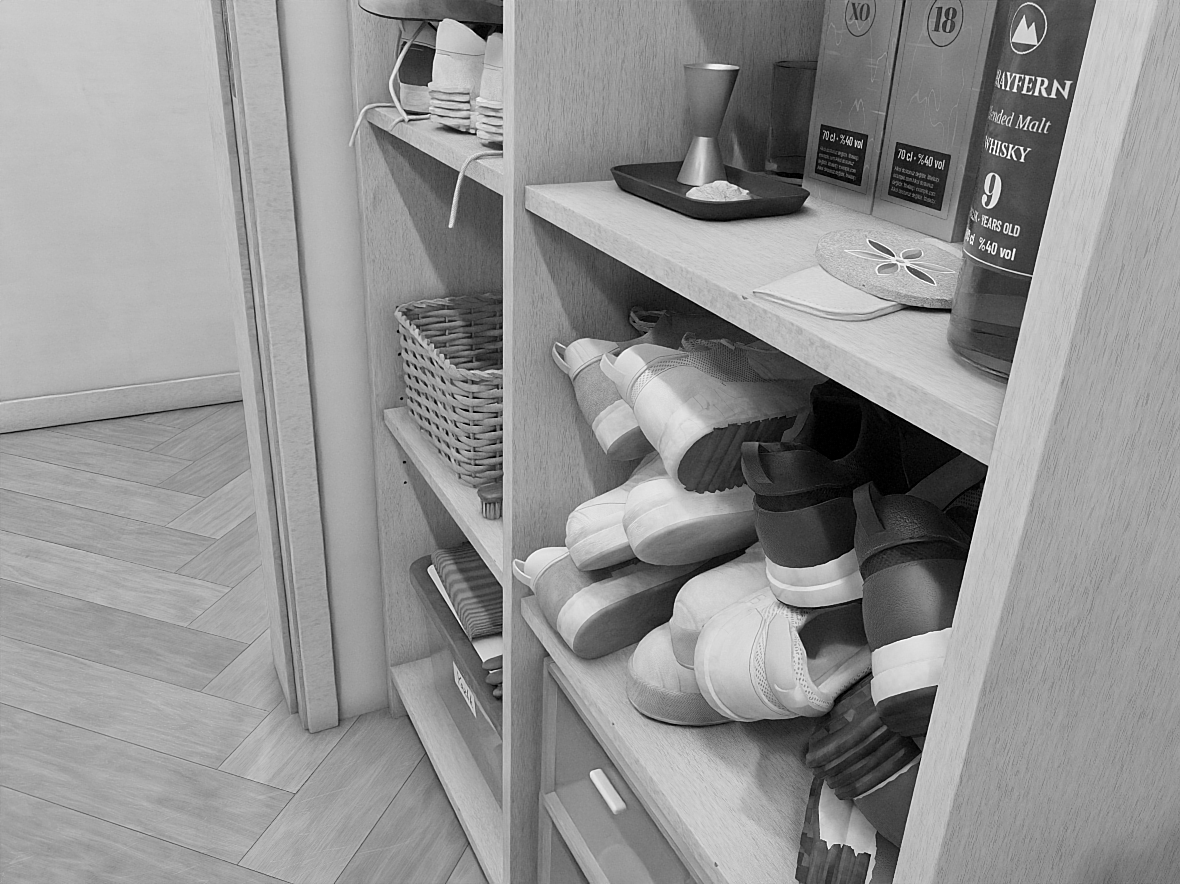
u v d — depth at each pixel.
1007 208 0.422
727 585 0.734
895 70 0.707
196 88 2.327
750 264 0.617
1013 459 0.391
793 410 0.736
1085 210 0.346
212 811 1.399
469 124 1.008
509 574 0.960
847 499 0.607
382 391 1.350
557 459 0.925
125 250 2.398
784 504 0.608
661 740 0.801
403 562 1.474
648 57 0.807
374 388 1.343
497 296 1.351
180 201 2.408
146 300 2.464
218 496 2.197
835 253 0.571
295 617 1.465
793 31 0.856
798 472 0.594
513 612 0.975
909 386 0.450
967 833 0.471
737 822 0.728
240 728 1.549
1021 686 0.440
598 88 0.799
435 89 1.003
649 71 0.812
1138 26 0.319
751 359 0.774
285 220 1.221
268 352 1.291
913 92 0.695
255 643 1.739
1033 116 0.404
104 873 1.299
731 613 0.687
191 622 1.786
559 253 0.842
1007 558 0.402
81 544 2.001
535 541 0.952
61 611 1.800
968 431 0.423
